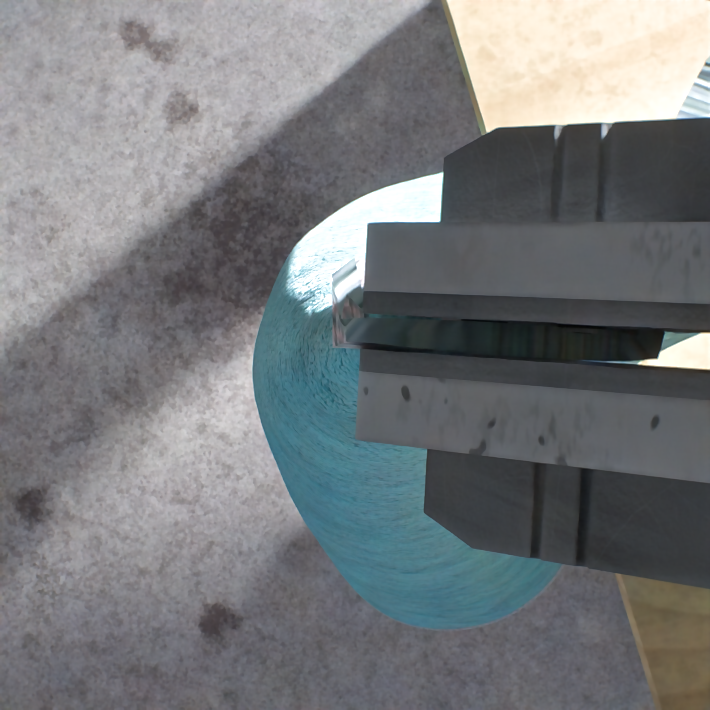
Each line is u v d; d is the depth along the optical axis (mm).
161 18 1348
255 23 1336
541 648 1307
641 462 115
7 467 1372
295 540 1336
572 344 133
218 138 1342
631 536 120
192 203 1346
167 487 1352
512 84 448
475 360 125
